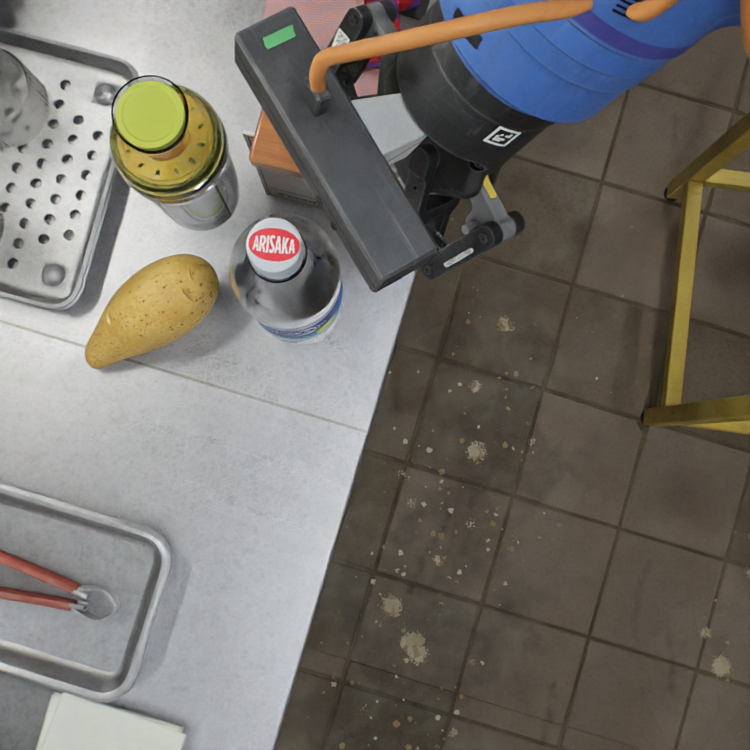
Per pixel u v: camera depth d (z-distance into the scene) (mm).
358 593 1679
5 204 753
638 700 1669
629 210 1736
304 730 1661
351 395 745
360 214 399
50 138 751
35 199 747
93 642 728
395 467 1697
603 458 1700
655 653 1675
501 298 1722
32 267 743
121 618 729
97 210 732
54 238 745
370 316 750
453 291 1722
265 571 734
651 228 1734
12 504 734
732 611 1682
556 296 1723
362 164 402
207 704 726
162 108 568
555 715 1666
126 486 738
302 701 1664
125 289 694
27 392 743
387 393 1707
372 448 1699
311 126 401
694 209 1600
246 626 731
